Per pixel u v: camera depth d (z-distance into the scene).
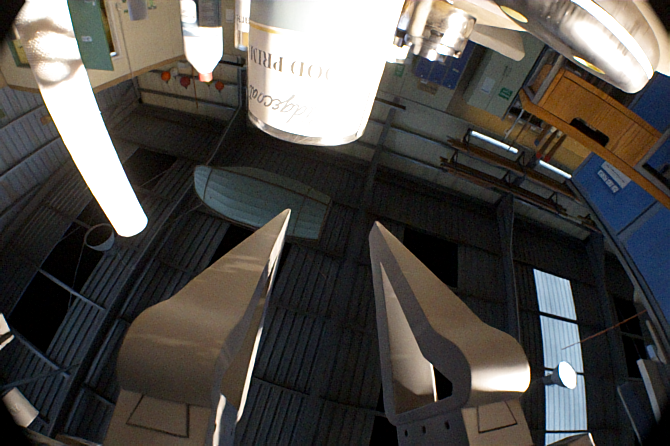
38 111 3.854
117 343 3.581
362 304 4.798
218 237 5.053
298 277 4.916
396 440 3.537
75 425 2.655
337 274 5.086
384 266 0.095
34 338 3.143
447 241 5.965
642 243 1.036
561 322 5.216
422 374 0.081
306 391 3.821
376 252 0.104
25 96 3.440
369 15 0.122
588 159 1.596
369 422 3.660
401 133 6.019
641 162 0.583
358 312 4.702
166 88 6.377
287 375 3.921
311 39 0.127
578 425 3.799
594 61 0.051
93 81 3.044
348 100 0.162
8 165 3.514
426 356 0.062
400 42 0.248
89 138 0.176
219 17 0.423
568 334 5.030
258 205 3.725
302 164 6.557
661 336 0.781
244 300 0.058
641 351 4.962
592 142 0.666
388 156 6.569
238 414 0.065
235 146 6.586
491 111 4.426
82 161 0.183
